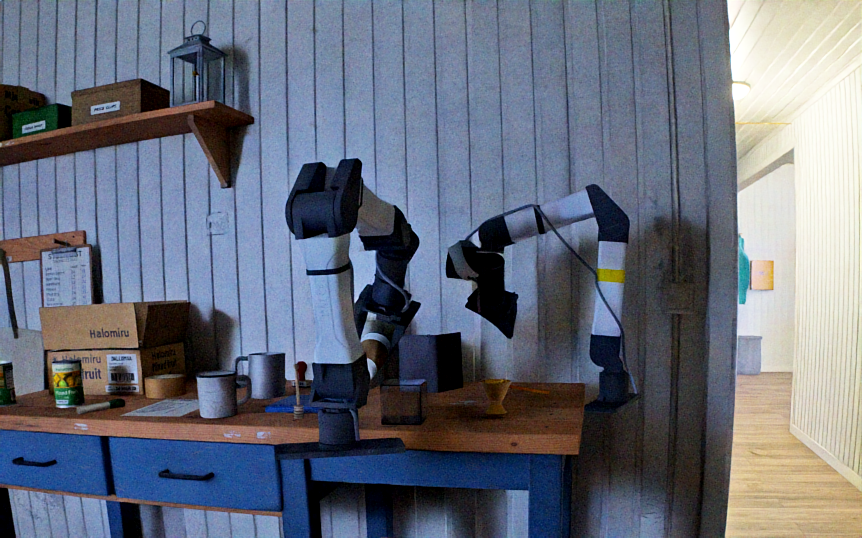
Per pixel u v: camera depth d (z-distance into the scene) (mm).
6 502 1615
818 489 3430
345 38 1775
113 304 1682
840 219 3678
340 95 1797
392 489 1933
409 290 1838
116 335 1703
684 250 1653
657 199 1650
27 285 2141
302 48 1800
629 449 1761
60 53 1986
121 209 2009
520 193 1728
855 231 3445
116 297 2058
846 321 3641
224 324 1980
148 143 1954
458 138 1742
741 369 7805
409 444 1238
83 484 1467
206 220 1944
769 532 2880
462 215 1771
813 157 4122
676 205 1633
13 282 2155
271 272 1920
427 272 1816
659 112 1614
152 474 1414
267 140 1864
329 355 1050
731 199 1599
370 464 1320
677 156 1625
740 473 3821
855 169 3381
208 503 1390
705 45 1552
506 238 1419
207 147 1782
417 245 1337
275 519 2037
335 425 1050
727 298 1639
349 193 989
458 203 1769
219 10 1839
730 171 1589
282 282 1917
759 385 7013
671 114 1614
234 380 1408
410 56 1736
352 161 1004
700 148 1604
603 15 1608
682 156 1618
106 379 1733
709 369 1675
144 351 1727
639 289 1701
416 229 1805
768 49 3173
